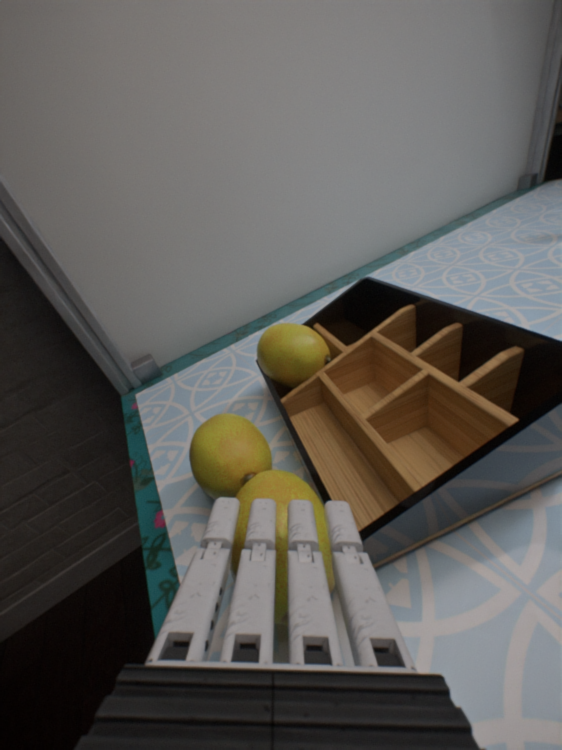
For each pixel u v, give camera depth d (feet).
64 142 1.278
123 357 1.611
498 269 1.675
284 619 0.507
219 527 0.437
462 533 0.649
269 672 0.207
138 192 1.476
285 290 2.125
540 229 2.002
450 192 2.629
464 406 0.667
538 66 2.613
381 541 0.565
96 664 2.676
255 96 1.583
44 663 2.797
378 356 0.989
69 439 2.719
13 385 2.347
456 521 0.624
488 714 0.444
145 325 1.724
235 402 1.303
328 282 2.299
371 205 2.238
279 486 0.612
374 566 0.612
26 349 2.311
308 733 0.174
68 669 2.703
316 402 1.054
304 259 2.111
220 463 0.737
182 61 1.379
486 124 2.547
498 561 0.592
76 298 1.400
